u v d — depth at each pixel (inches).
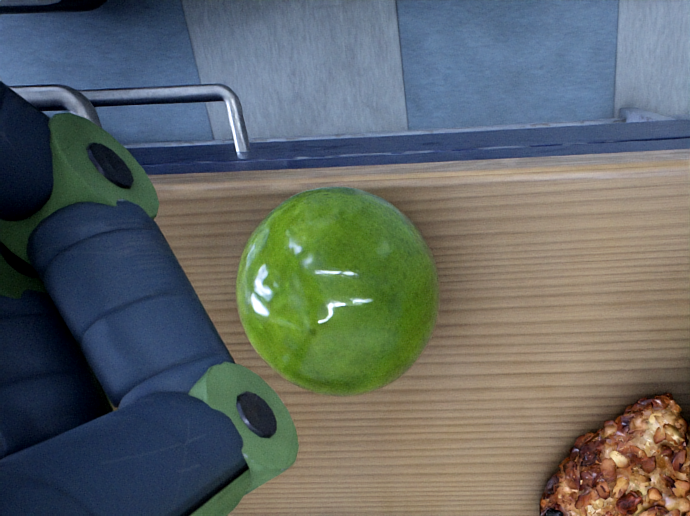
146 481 2.49
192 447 2.81
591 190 7.68
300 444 9.69
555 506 9.17
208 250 8.39
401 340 6.58
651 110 36.87
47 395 3.25
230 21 36.47
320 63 37.07
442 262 8.22
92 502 2.24
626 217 7.79
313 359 6.37
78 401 3.34
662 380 8.75
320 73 37.31
